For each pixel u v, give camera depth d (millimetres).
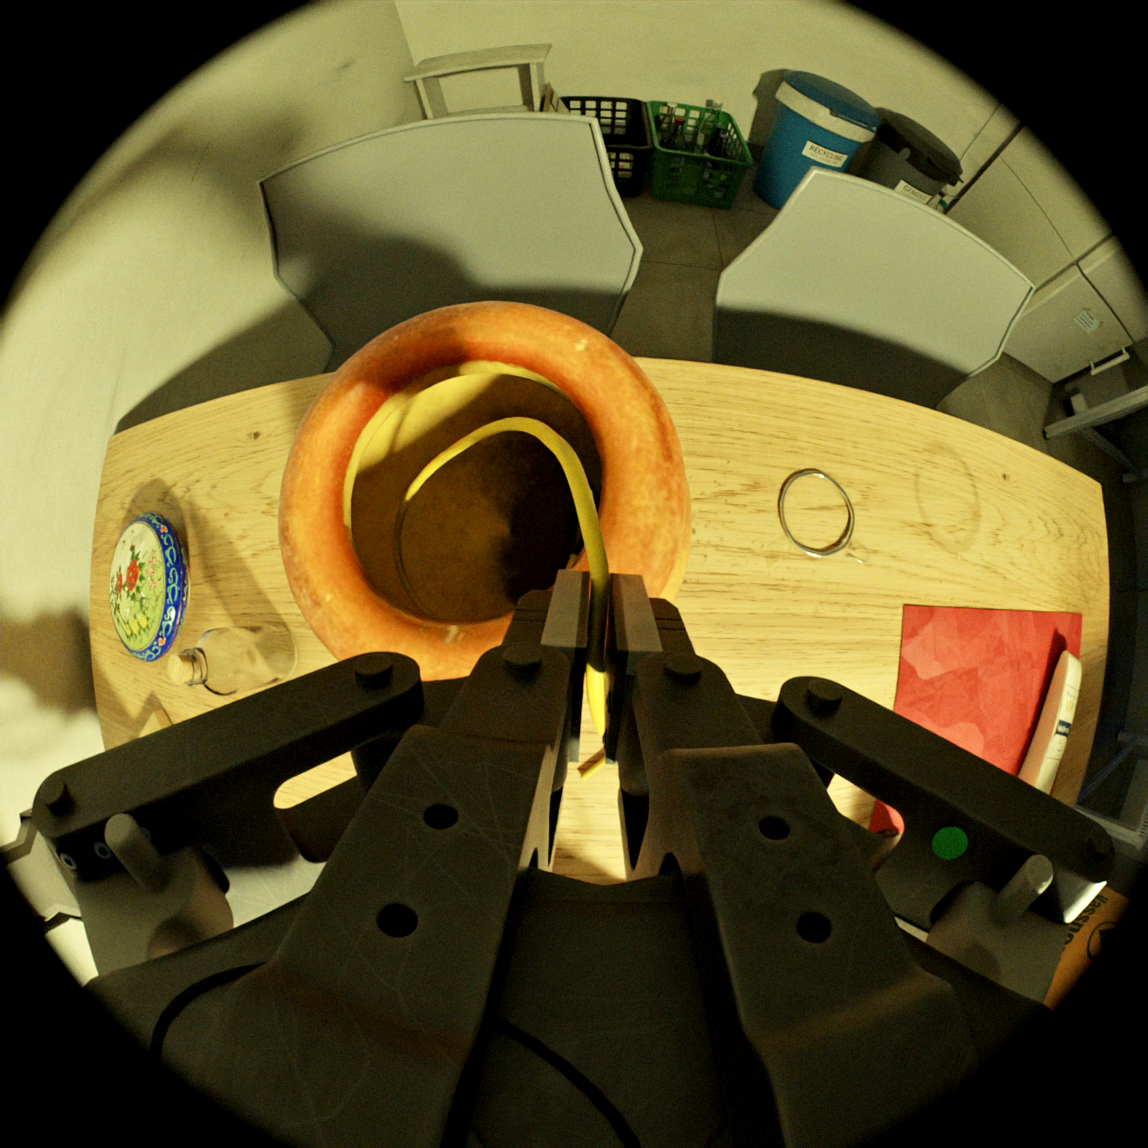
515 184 301
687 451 266
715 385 268
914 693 258
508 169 283
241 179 341
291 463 142
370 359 143
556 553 256
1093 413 683
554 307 475
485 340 148
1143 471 769
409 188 299
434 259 408
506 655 56
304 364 725
